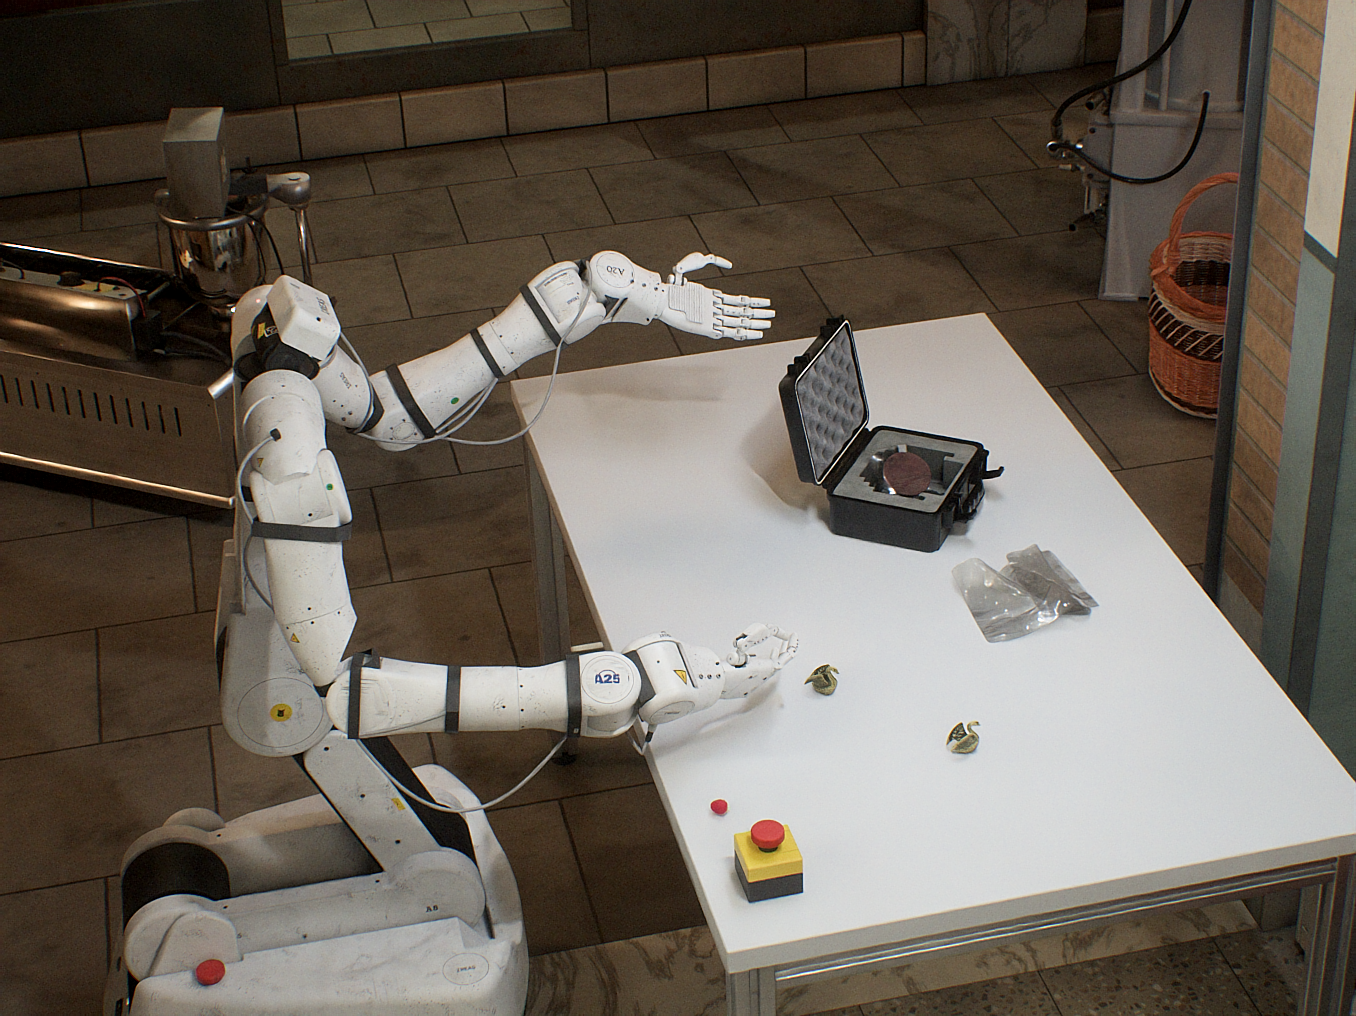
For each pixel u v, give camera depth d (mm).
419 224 6437
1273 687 3174
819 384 3524
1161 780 3013
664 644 2976
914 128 6883
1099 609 3348
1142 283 5856
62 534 5123
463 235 6366
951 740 3075
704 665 3006
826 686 3189
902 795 3006
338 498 2860
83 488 5288
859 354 4034
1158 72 5654
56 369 4996
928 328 4107
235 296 4975
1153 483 5133
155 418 4952
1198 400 5342
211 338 5266
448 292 6071
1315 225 3331
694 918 3984
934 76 7145
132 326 4916
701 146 6828
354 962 3364
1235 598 3805
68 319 4972
